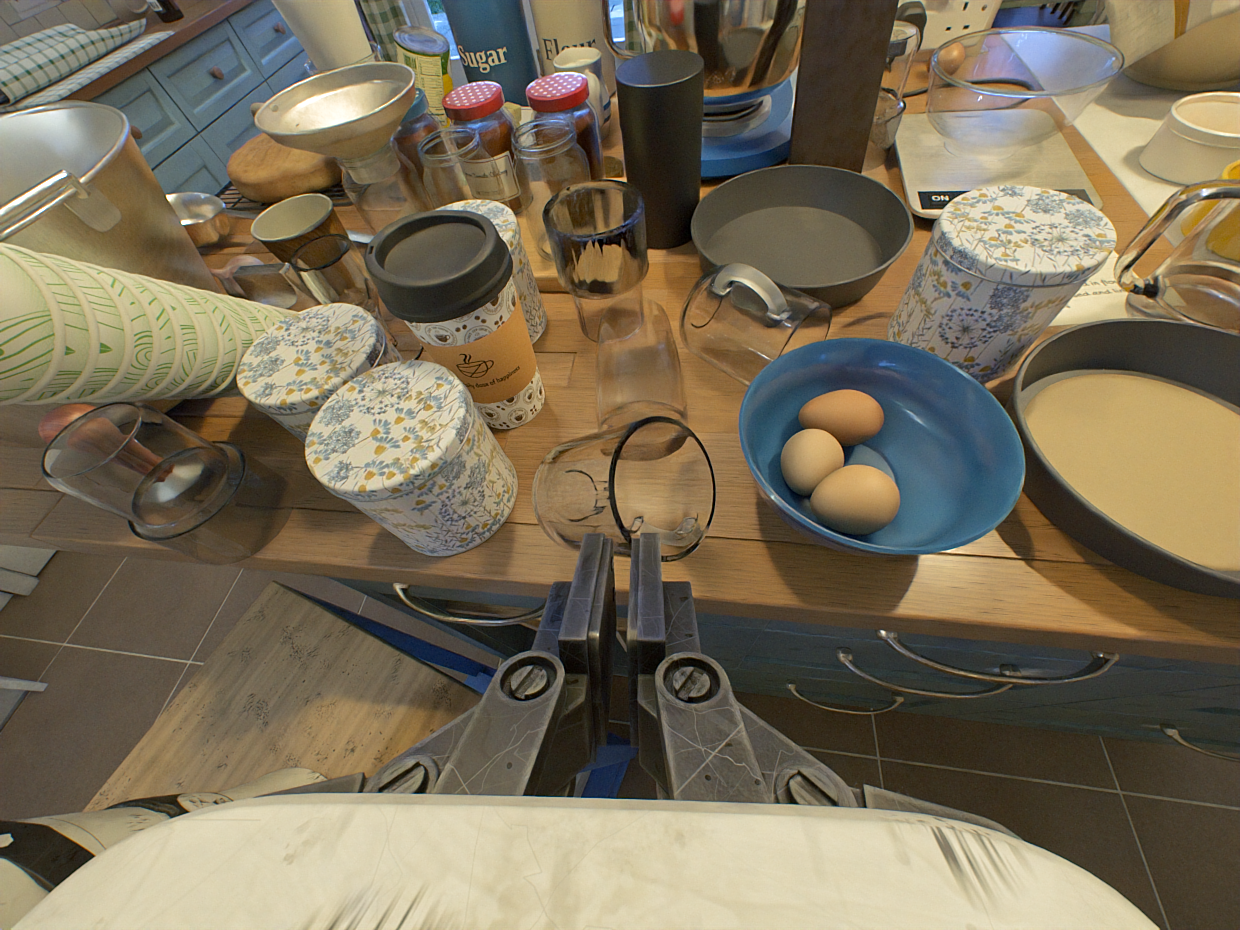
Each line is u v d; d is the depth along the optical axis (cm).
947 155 50.6
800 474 29.4
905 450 32.2
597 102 58.7
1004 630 27.7
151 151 139.1
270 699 46.2
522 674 7.7
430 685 45.2
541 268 47.9
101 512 39.9
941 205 46.0
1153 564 26.0
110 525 39.0
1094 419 33.1
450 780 6.0
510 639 98.3
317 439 27.5
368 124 37.4
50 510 40.8
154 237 37.0
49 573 148.5
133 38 139.1
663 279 47.8
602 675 8.8
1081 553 28.8
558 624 9.6
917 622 28.5
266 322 36.4
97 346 23.5
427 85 67.7
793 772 6.5
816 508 27.8
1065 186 45.3
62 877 22.9
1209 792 89.2
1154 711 58.4
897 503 27.0
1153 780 91.1
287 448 41.3
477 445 29.1
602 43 67.2
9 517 40.8
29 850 22.9
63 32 139.5
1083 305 39.3
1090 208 30.4
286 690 46.5
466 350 30.6
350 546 35.2
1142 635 26.1
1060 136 50.0
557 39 65.5
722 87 48.7
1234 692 44.7
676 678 7.5
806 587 29.6
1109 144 51.2
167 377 28.3
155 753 44.8
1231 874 83.1
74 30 141.5
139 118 135.9
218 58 156.9
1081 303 39.4
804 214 50.2
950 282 31.6
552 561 32.6
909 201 47.0
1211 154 43.6
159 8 146.3
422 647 80.1
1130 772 92.1
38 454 44.7
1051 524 29.9
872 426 30.6
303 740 43.8
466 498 29.7
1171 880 83.6
